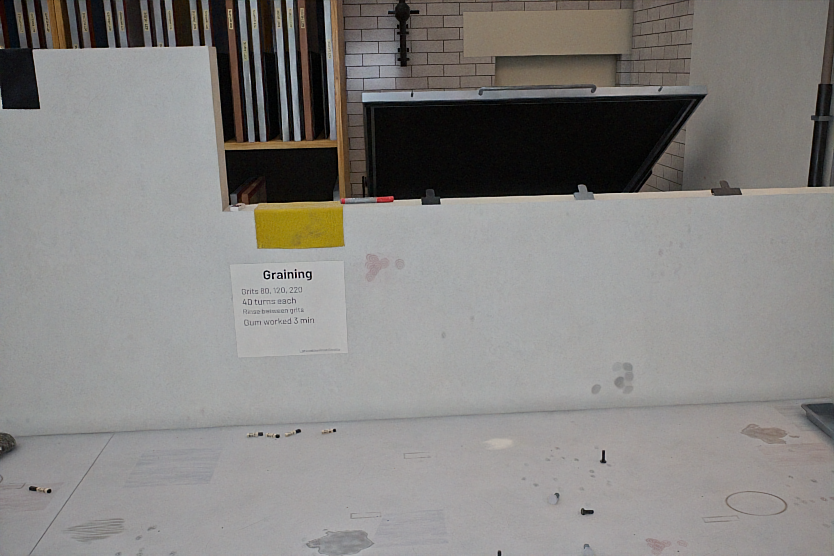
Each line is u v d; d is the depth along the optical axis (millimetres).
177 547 1597
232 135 4941
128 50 1877
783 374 2214
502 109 4243
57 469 1924
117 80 1893
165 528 1665
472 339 2124
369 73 5602
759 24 3812
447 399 2164
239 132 4585
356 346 2107
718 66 4276
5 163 1925
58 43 4381
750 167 3955
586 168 5019
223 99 4681
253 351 2091
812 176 3301
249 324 2071
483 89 4007
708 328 2162
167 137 1935
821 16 3290
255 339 2082
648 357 2172
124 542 1618
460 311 2101
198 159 1953
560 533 1617
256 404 2131
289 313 2070
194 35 4431
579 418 2141
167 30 4521
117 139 1928
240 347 2085
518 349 2141
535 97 4069
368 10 5492
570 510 1700
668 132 4534
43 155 1926
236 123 4571
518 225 2051
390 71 5608
